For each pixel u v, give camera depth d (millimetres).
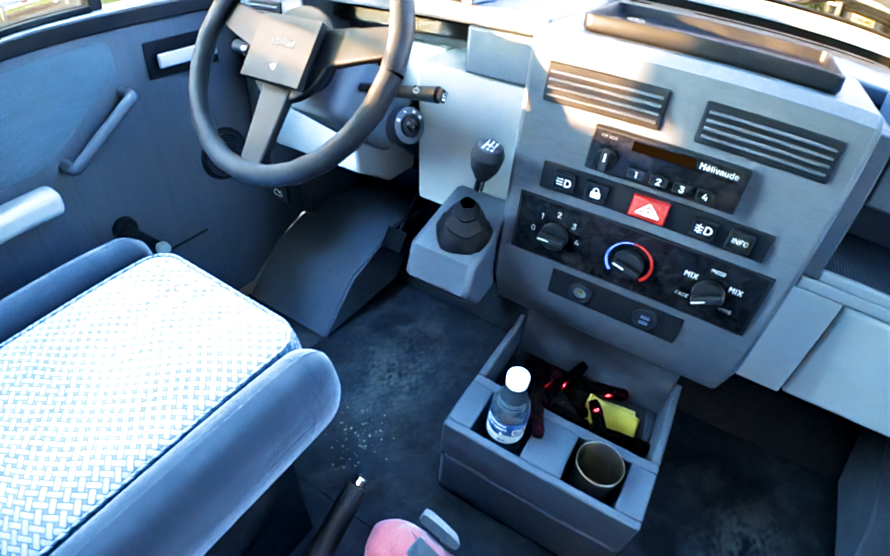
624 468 708
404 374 1127
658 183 557
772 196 509
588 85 557
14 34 634
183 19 853
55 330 592
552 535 788
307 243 1300
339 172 1390
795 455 984
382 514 867
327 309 1218
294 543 794
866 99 463
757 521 875
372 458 955
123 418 504
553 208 669
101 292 652
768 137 475
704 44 494
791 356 665
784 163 478
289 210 1319
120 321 612
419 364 1154
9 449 452
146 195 935
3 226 667
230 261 1204
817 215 491
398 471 936
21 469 436
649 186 572
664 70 506
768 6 701
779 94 457
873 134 421
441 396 1084
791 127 461
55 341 578
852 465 911
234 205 1146
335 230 1316
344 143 567
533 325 979
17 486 420
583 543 749
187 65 894
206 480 445
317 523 844
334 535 570
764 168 499
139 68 820
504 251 764
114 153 843
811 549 824
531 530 816
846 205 528
